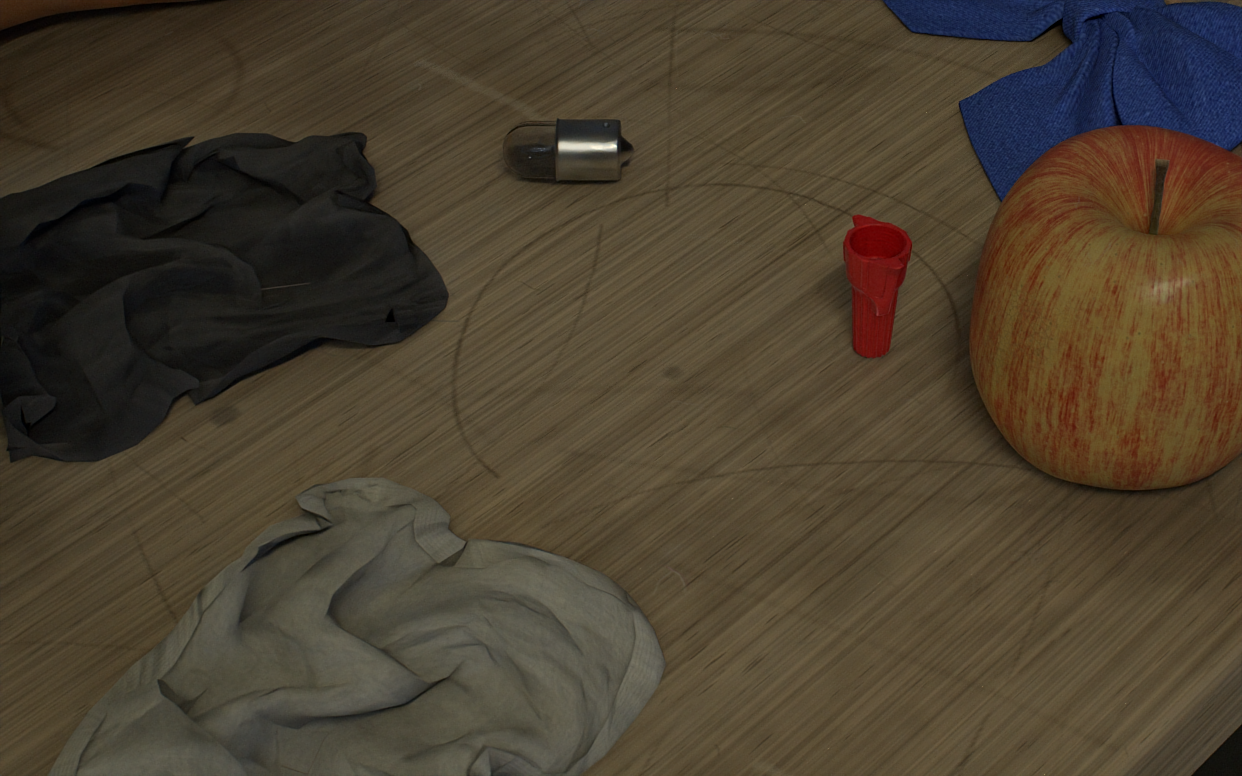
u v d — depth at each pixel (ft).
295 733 1.901
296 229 2.293
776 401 2.191
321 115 2.465
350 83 2.504
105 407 2.127
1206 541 2.087
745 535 2.072
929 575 2.047
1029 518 2.098
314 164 2.361
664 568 2.041
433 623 1.953
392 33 2.569
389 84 2.506
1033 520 2.097
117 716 1.849
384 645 1.941
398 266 2.284
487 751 1.838
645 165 2.426
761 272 2.316
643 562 2.045
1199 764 2.021
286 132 2.443
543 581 1.989
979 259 2.342
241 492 2.086
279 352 2.172
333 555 1.994
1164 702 1.958
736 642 1.986
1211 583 2.052
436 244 2.328
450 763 1.840
